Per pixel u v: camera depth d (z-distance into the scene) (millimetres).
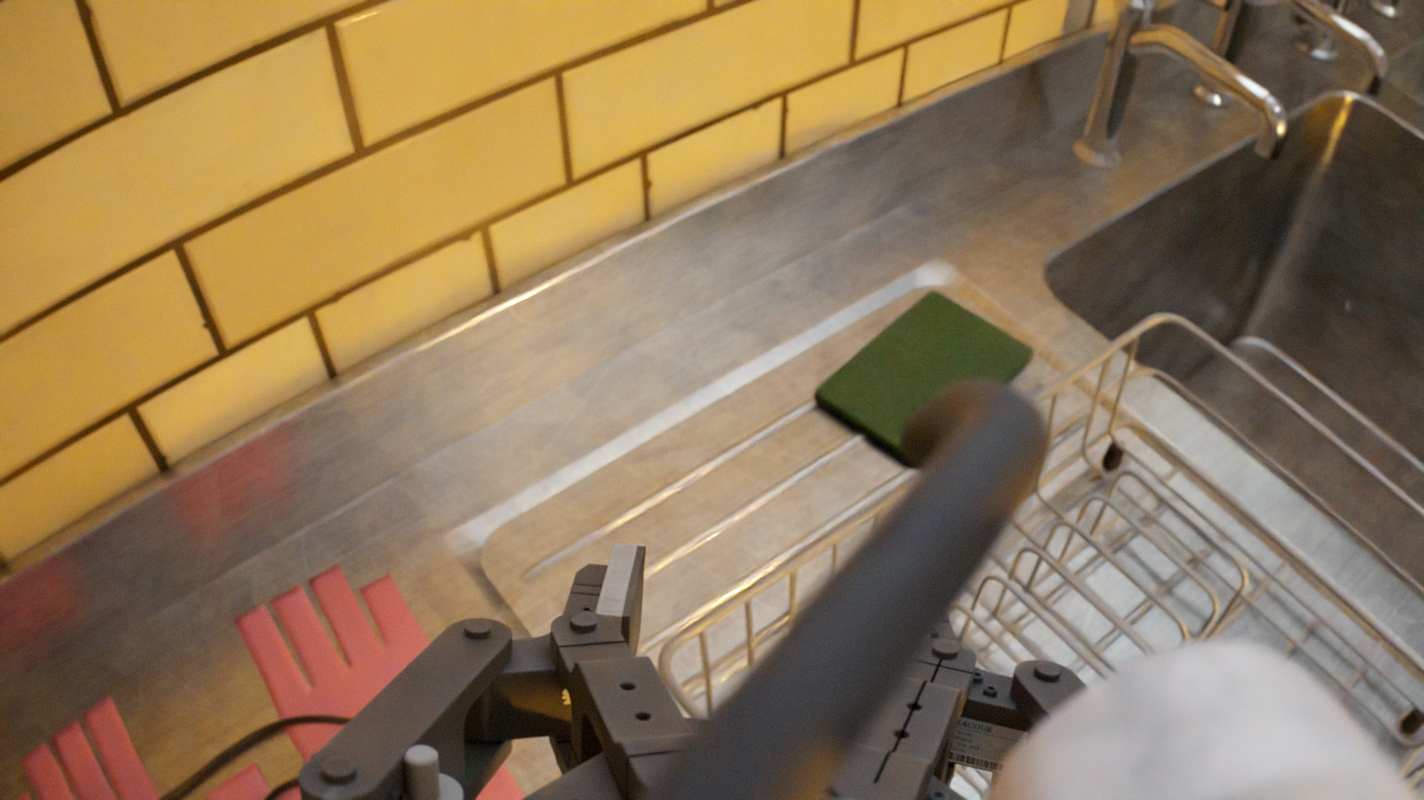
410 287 688
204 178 539
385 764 155
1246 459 807
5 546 582
